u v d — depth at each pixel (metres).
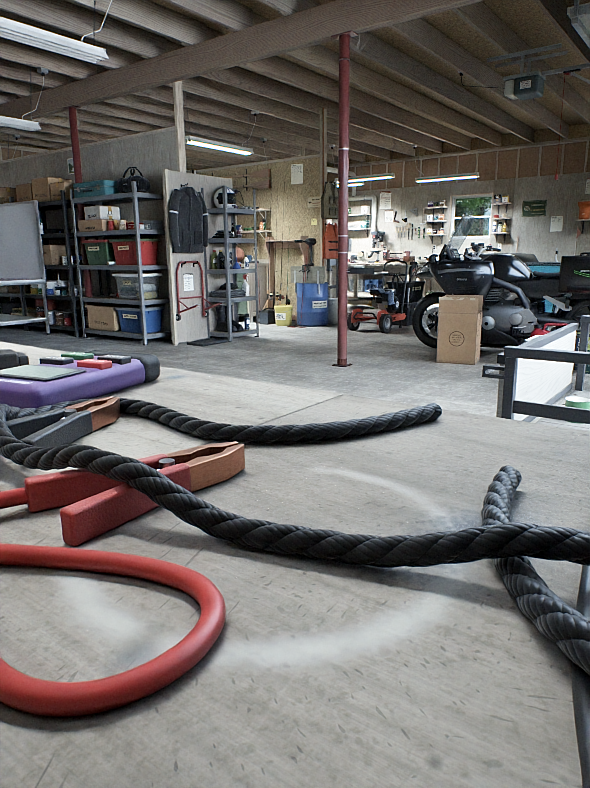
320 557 0.223
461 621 0.190
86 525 0.243
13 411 0.383
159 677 0.158
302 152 11.362
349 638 0.182
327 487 0.300
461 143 11.403
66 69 6.668
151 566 0.212
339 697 0.158
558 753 0.139
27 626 0.189
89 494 0.284
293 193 8.862
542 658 0.172
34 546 0.225
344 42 4.853
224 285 7.138
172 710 0.154
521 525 0.202
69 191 7.391
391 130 10.380
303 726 0.148
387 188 13.056
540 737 0.144
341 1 4.781
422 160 12.465
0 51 6.074
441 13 5.677
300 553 0.226
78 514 0.239
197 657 0.168
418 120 9.858
